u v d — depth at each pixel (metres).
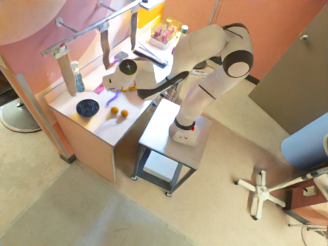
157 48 1.610
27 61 0.866
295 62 2.170
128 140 2.041
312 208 1.728
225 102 2.689
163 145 1.156
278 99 2.516
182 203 1.811
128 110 1.203
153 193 1.802
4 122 1.825
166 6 2.898
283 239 1.838
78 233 1.509
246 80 3.073
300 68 2.158
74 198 1.634
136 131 2.122
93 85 1.249
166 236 1.632
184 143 1.188
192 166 1.124
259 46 2.647
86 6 0.994
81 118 1.101
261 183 2.012
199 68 2.937
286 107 2.481
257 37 2.580
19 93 1.018
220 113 2.553
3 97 1.407
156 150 1.138
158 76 1.429
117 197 1.713
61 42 0.814
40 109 1.090
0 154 1.692
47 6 0.814
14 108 1.867
